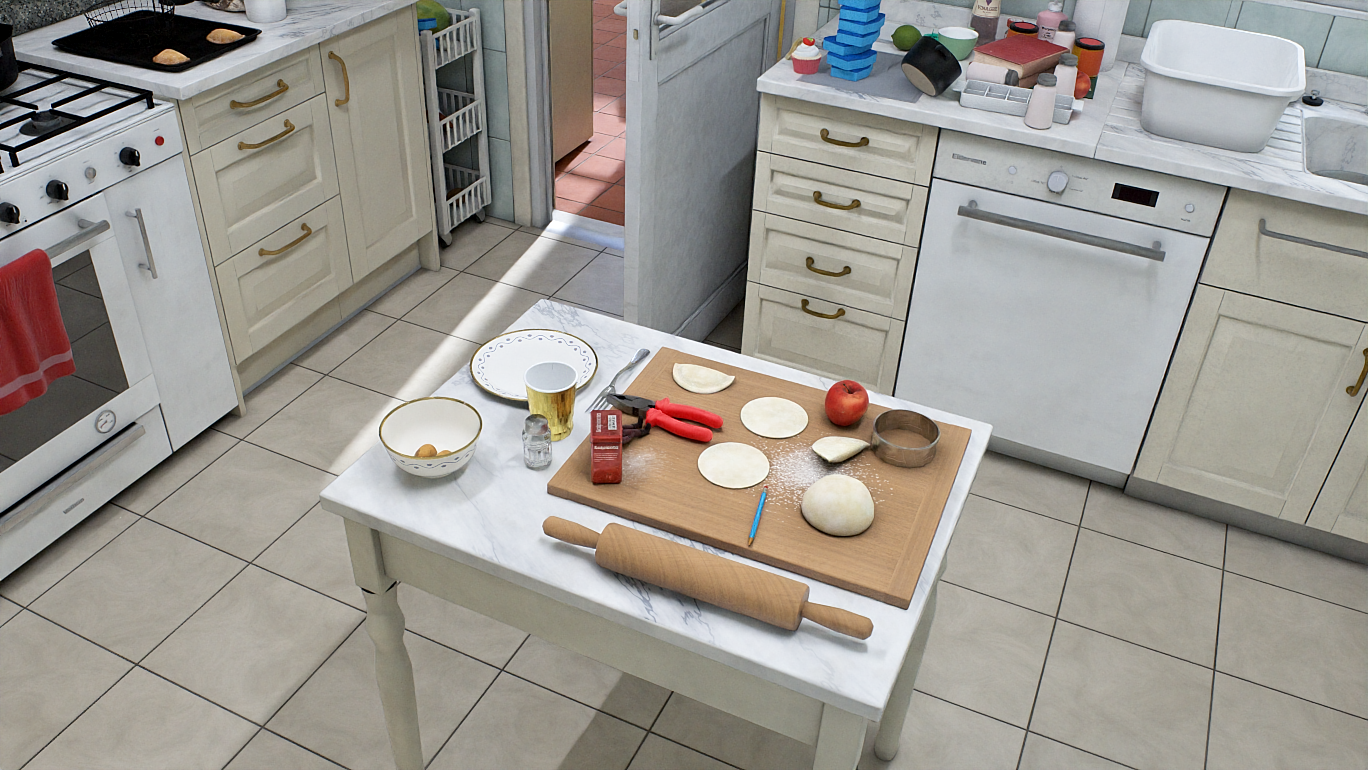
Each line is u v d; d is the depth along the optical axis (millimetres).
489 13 3453
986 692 2220
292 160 2802
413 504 1483
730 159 3059
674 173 2753
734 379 1708
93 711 2108
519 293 3452
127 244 2385
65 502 2416
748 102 3056
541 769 2042
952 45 2619
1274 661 2304
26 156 2161
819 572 1379
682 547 1349
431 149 3439
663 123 2615
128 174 2330
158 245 2465
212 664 2215
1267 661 2304
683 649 1374
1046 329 2538
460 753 2064
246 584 2400
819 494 1433
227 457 2753
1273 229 2215
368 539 1526
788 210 2682
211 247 2628
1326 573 2527
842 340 2805
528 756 2064
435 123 3383
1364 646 2343
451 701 2163
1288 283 2255
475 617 2345
